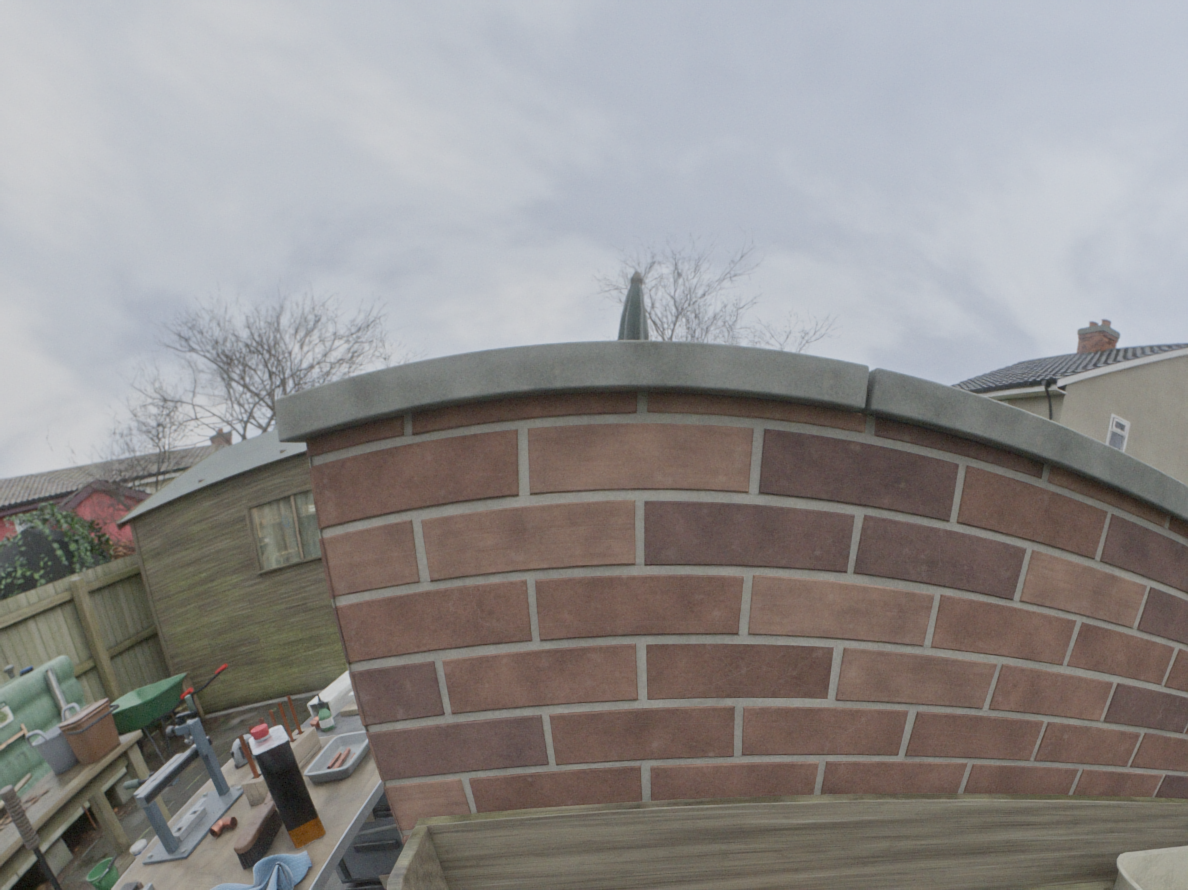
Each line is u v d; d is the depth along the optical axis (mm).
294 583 3048
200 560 2579
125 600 2483
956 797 673
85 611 1998
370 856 1477
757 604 523
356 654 455
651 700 576
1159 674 657
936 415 391
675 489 432
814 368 352
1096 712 686
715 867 668
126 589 2460
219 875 681
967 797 677
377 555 399
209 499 2310
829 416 403
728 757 643
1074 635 602
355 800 875
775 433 408
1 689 1151
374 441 328
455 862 584
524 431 366
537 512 417
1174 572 546
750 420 399
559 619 491
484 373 303
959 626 575
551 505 416
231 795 860
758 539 478
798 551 492
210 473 2342
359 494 354
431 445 347
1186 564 538
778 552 490
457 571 434
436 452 353
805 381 360
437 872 568
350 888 1535
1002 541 510
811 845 674
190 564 2557
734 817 624
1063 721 692
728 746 630
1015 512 485
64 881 1649
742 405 386
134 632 2694
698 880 677
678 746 617
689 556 478
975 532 501
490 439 360
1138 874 732
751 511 457
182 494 2121
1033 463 448
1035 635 594
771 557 492
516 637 494
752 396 377
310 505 4378
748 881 694
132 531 2112
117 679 2599
